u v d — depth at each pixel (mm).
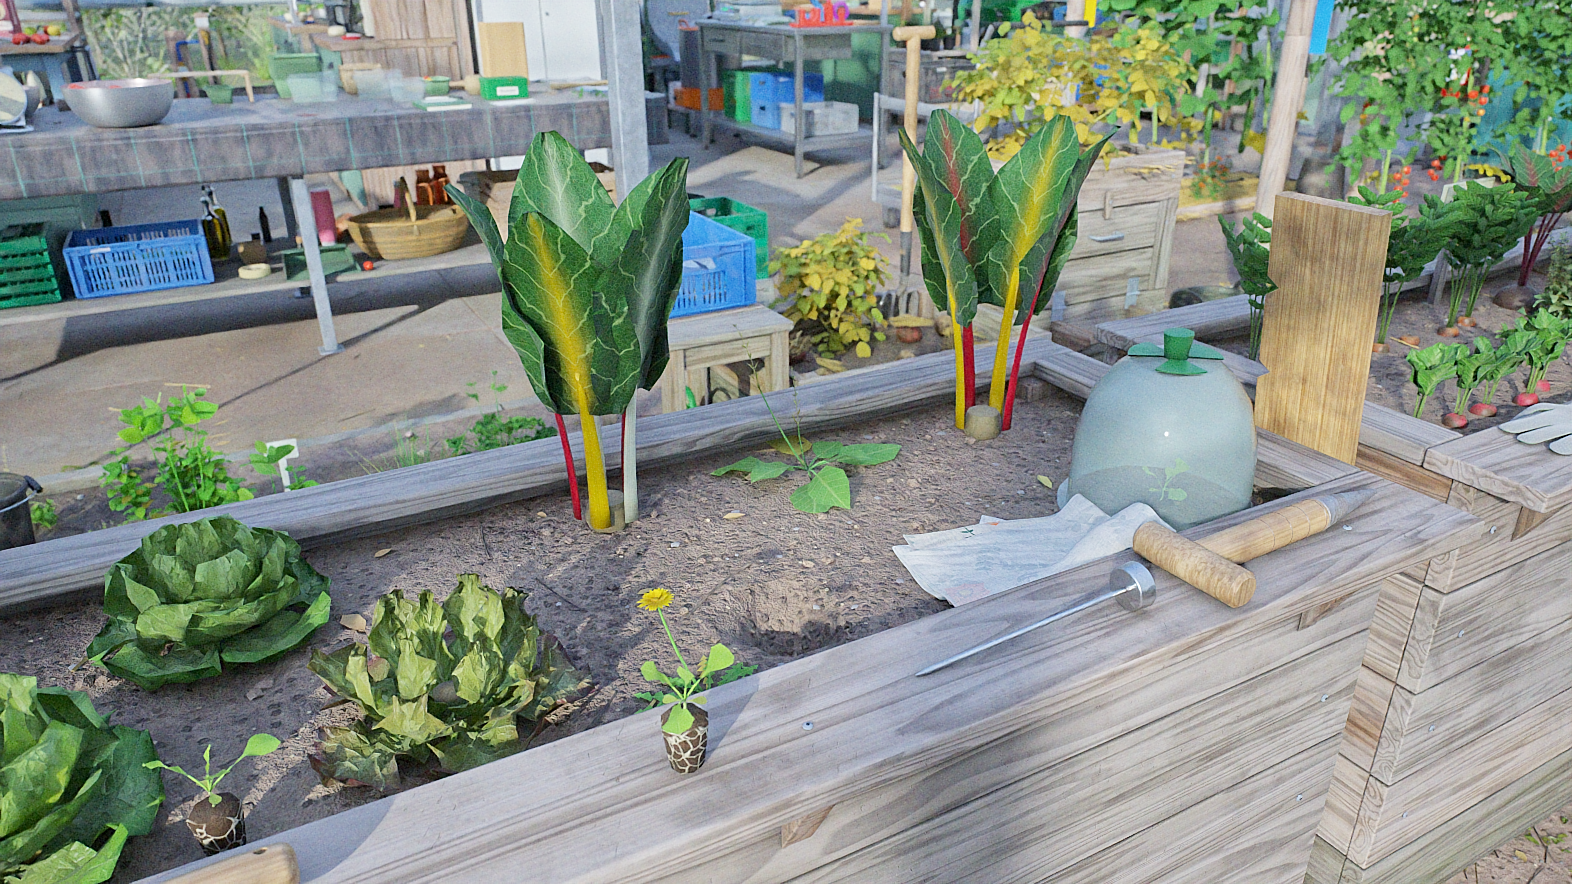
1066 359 1437
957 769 878
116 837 670
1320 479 1097
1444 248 1635
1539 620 1346
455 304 4211
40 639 947
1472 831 1503
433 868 632
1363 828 1355
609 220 1085
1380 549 965
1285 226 1108
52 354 3698
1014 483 1212
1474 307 1795
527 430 3049
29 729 728
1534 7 3958
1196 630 850
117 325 3997
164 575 878
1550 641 1389
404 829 661
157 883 623
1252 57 5738
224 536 965
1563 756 1572
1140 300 3315
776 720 753
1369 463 1243
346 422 3117
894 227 5377
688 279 2691
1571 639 1422
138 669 877
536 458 1160
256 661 871
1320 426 1151
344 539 1101
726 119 7559
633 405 1047
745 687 788
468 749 788
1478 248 1611
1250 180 6121
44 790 658
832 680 795
